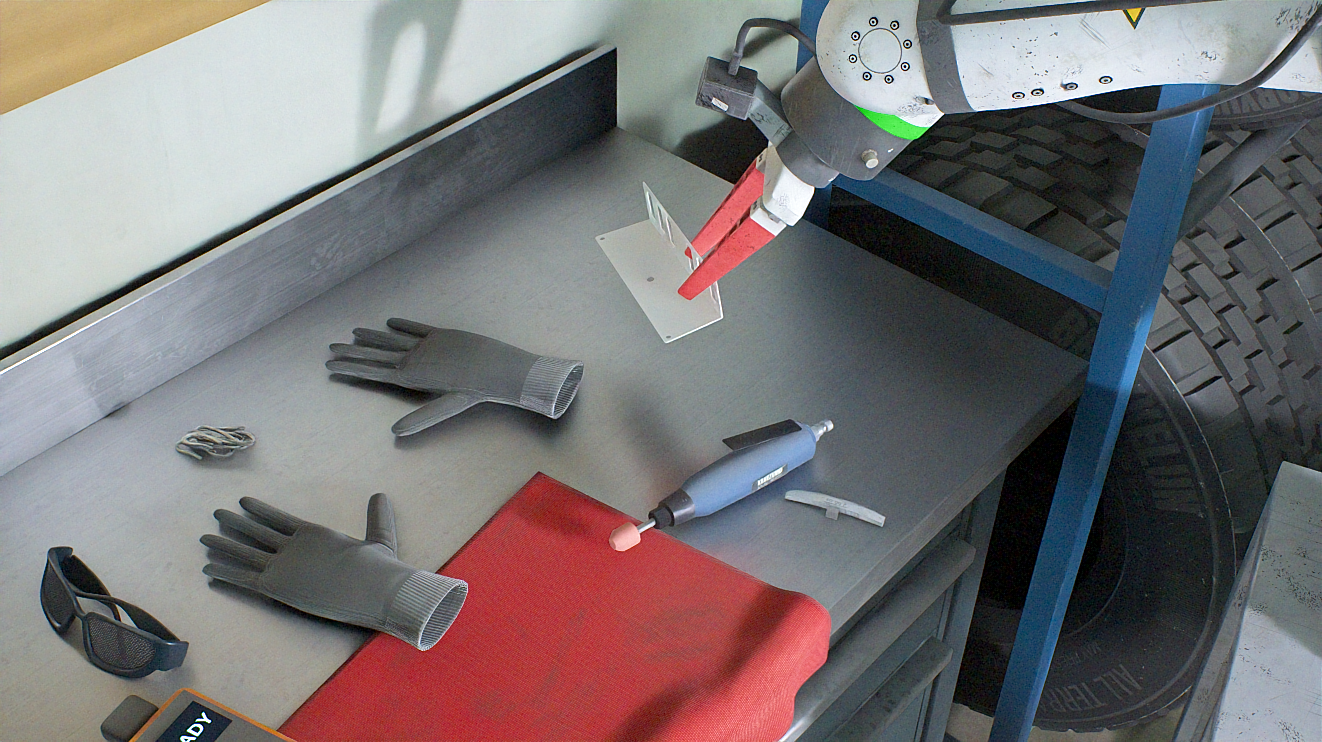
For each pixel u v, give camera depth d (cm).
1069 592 175.6
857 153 114.9
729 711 111.5
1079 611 183.0
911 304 148.5
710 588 120.4
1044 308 160.4
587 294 148.8
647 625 117.5
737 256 123.0
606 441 133.1
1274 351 162.7
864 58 97.2
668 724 109.7
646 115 181.4
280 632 116.5
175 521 125.0
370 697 111.9
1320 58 86.0
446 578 116.4
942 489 129.3
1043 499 216.8
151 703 108.4
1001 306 164.5
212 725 105.9
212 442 130.4
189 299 135.5
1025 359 142.5
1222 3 87.4
